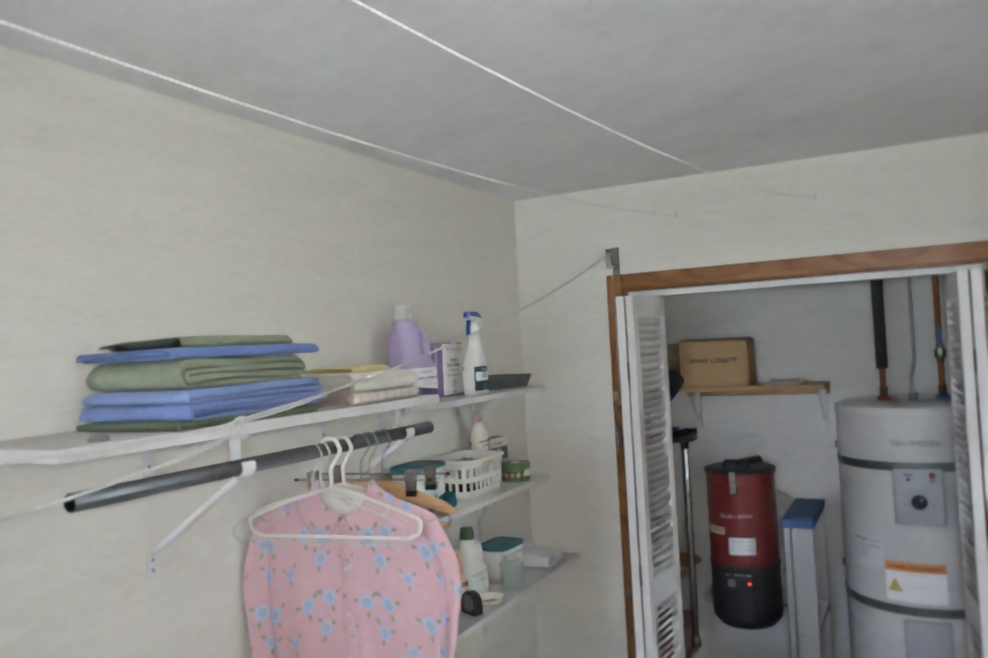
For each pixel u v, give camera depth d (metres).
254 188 2.019
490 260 3.122
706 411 3.822
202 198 1.868
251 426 1.552
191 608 1.771
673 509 3.072
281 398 1.639
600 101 2.016
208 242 1.876
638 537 2.885
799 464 3.633
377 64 1.673
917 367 3.417
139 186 1.717
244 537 1.920
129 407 1.482
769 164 2.875
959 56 1.821
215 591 1.833
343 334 2.296
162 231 1.763
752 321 3.726
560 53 1.667
